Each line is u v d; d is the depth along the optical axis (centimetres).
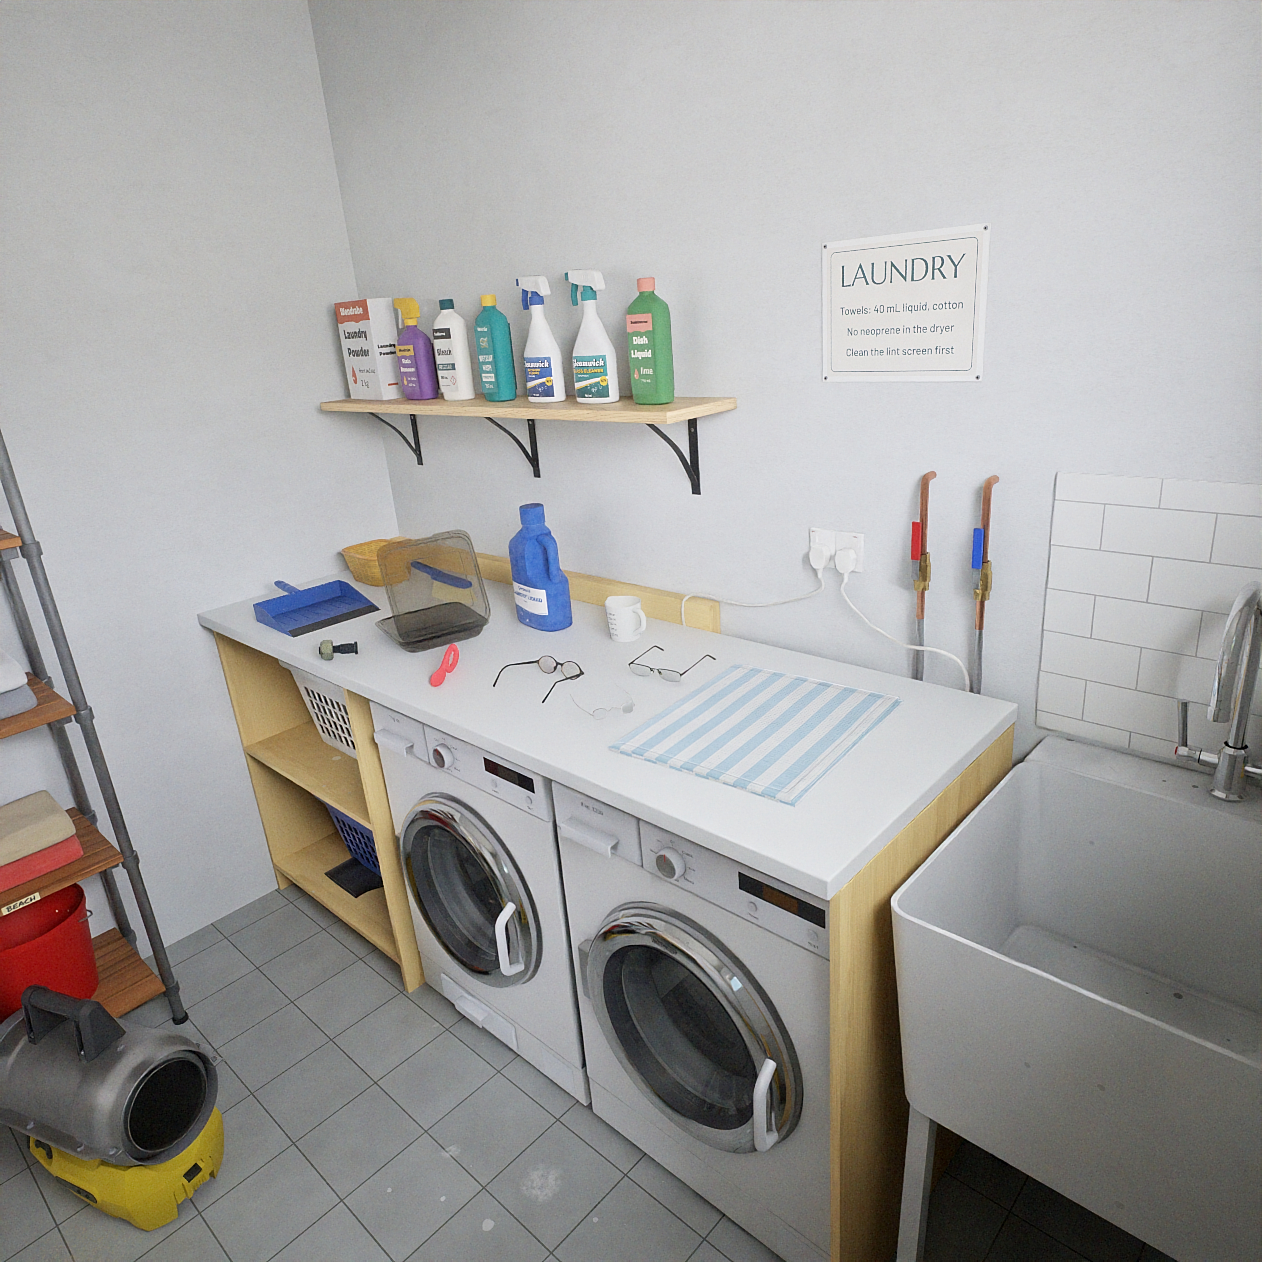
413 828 196.0
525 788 166.9
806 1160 143.5
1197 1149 96.6
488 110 203.0
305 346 252.1
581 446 215.3
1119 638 142.5
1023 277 136.8
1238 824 128.1
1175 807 133.4
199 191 225.0
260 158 234.2
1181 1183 99.5
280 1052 213.1
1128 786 137.8
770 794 130.6
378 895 252.0
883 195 147.7
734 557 193.0
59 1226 175.3
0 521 206.7
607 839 151.8
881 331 154.5
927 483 154.1
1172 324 125.5
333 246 252.8
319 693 241.3
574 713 164.3
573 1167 178.6
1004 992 107.0
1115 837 140.6
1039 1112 109.9
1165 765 142.7
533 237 205.3
